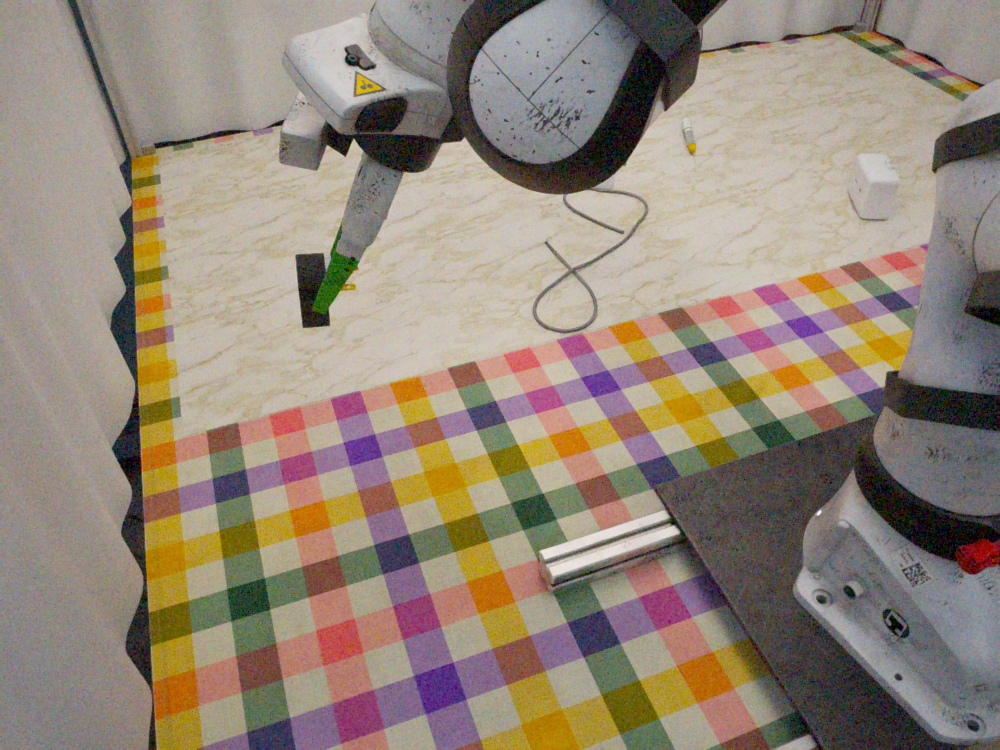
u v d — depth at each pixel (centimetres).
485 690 62.1
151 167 126.1
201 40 124.3
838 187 116.8
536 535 72.8
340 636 65.7
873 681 58.0
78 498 59.5
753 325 94.0
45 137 84.4
